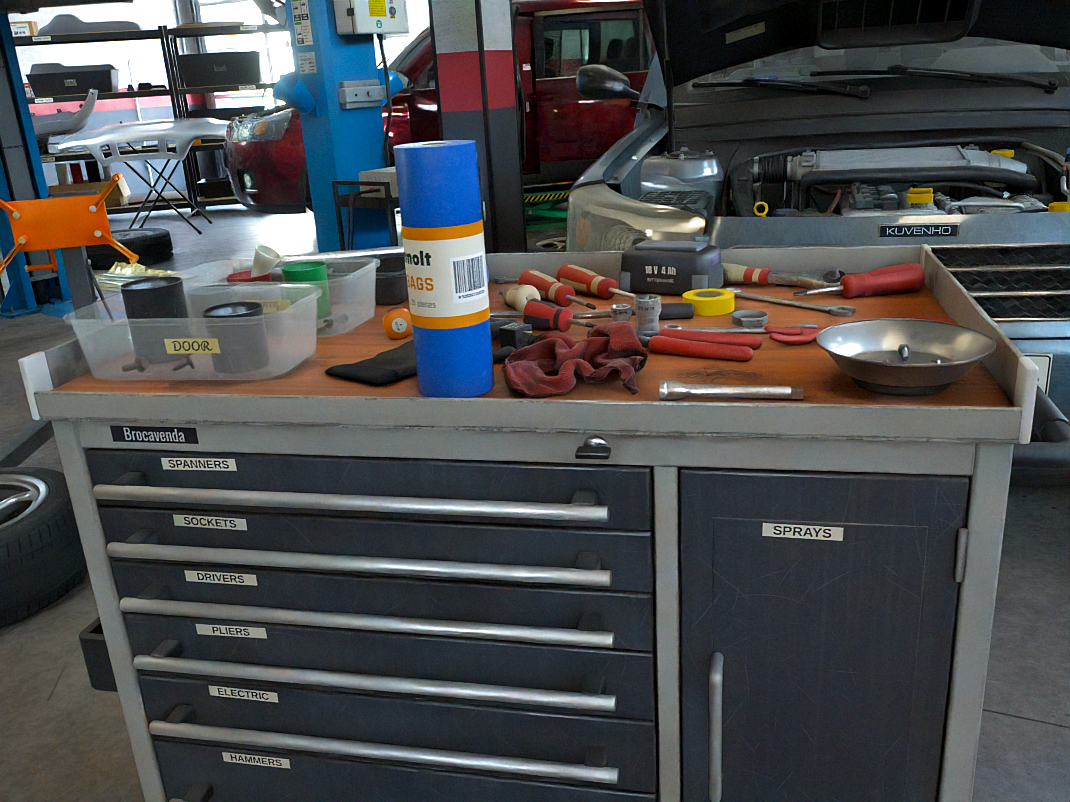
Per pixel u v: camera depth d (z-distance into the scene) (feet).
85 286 10.973
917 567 2.763
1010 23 9.511
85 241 10.606
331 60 11.756
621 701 3.152
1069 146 9.533
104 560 3.431
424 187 2.699
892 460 2.674
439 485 3.021
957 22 9.540
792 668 2.966
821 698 2.980
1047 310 6.433
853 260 4.146
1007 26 9.560
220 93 40.680
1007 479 2.624
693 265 3.929
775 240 6.787
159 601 3.290
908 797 3.039
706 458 2.793
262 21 37.945
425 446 2.984
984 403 2.613
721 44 10.243
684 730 3.137
